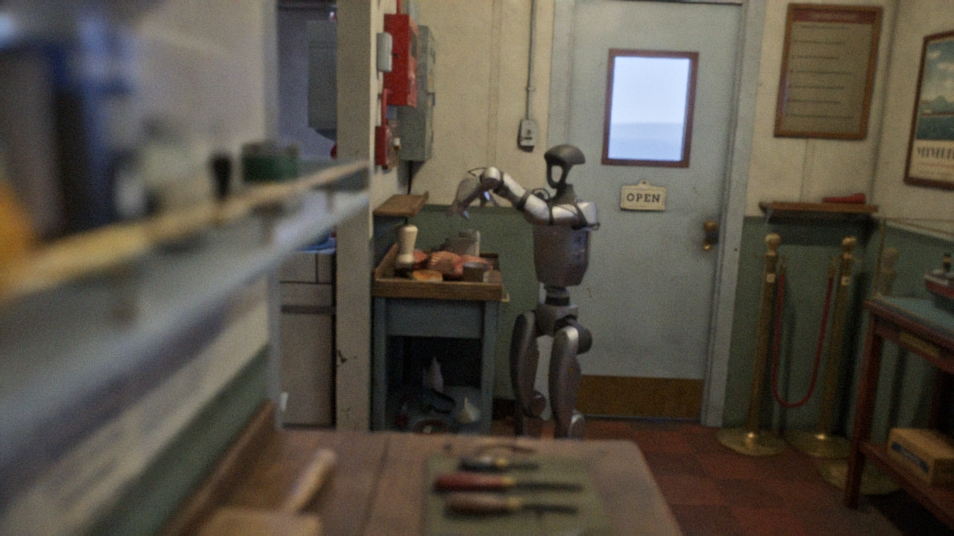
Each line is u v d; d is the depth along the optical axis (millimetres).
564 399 2518
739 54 3238
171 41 788
